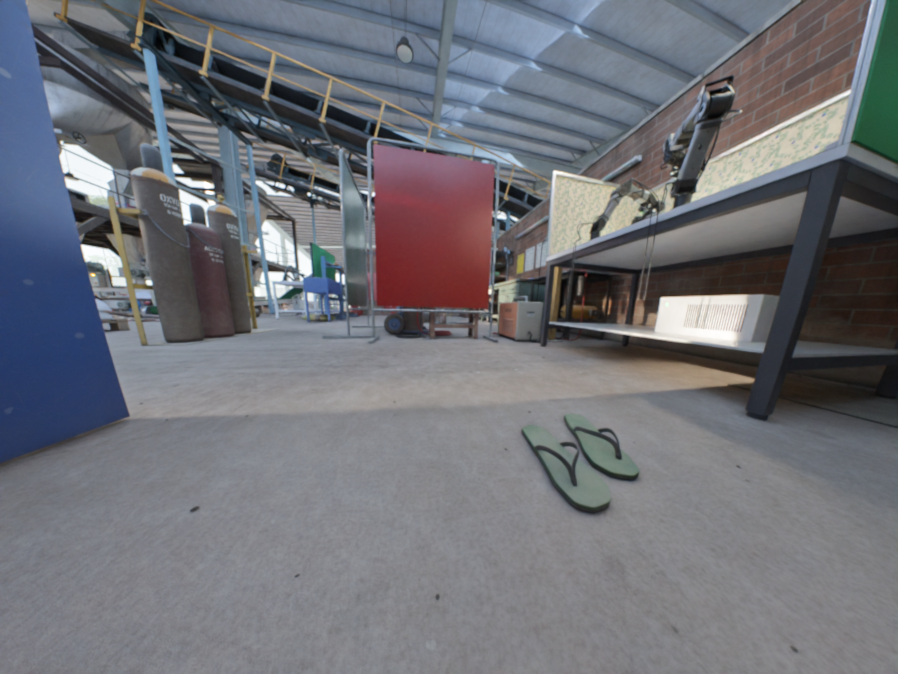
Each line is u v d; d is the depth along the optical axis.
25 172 0.373
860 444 0.507
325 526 0.301
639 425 0.608
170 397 0.682
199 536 0.273
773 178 0.590
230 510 0.313
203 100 4.710
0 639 0.167
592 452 0.466
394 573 0.248
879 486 0.371
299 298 8.877
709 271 1.613
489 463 0.449
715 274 1.578
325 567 0.250
